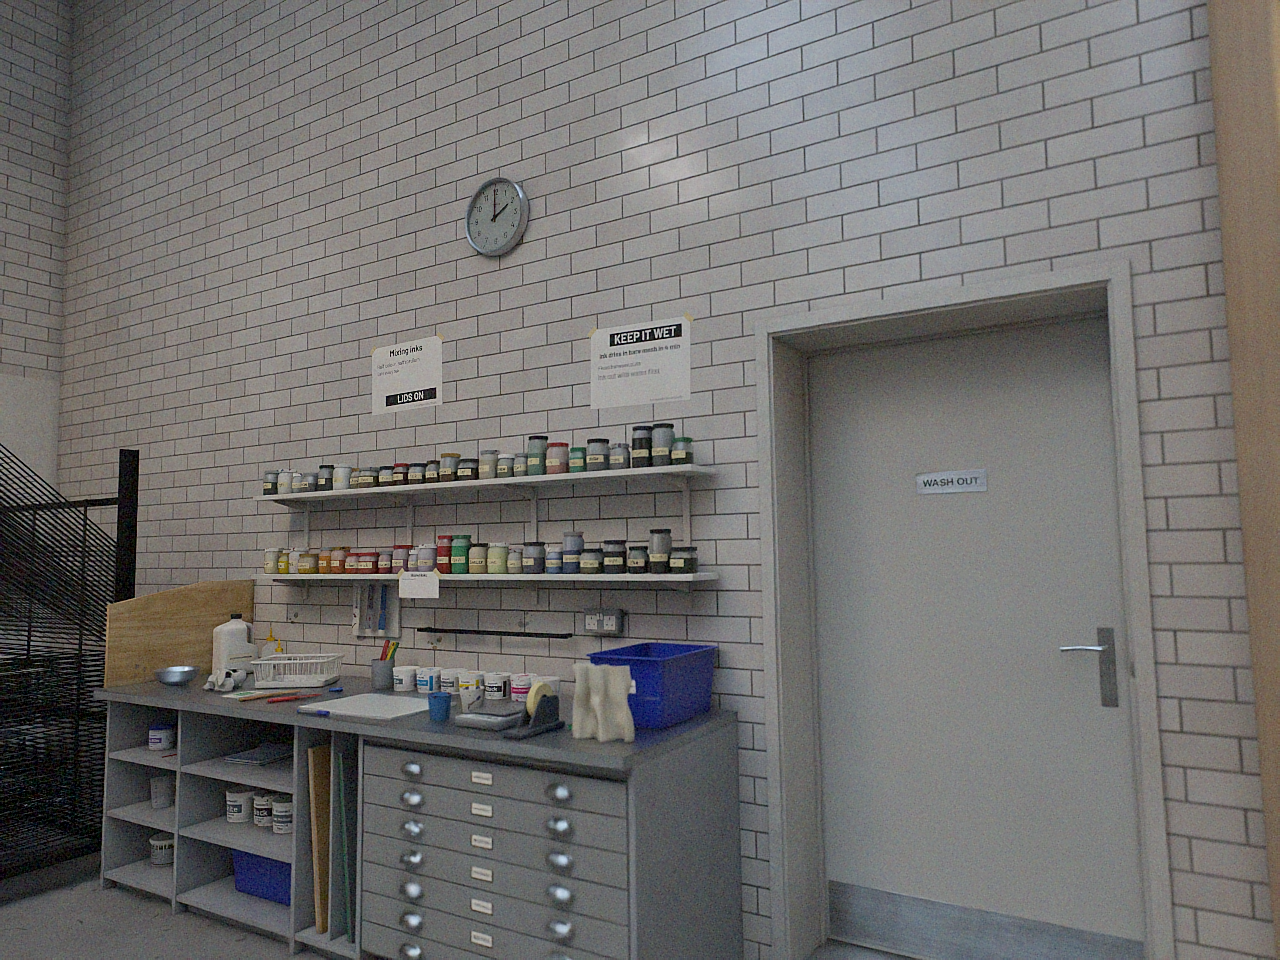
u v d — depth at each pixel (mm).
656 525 2996
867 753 2877
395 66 3828
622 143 3167
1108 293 2313
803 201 2783
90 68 5221
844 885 2891
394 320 3739
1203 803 2141
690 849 2474
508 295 3410
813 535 3019
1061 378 2640
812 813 2893
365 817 2738
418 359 3648
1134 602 2231
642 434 2865
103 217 5049
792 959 2675
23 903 3367
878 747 2860
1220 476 2161
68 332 5182
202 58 4614
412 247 3707
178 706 3203
